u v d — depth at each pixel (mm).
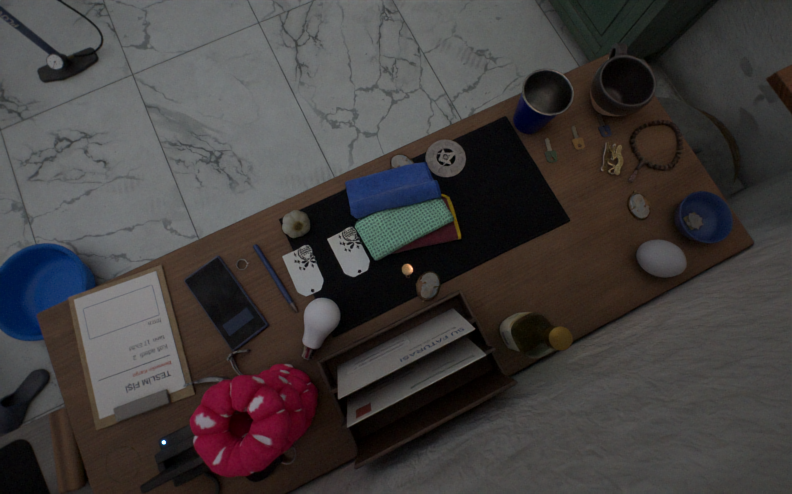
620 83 757
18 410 1408
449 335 589
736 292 547
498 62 1756
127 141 1662
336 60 1749
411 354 584
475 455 454
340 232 711
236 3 1802
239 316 675
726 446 274
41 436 807
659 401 374
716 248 718
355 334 681
